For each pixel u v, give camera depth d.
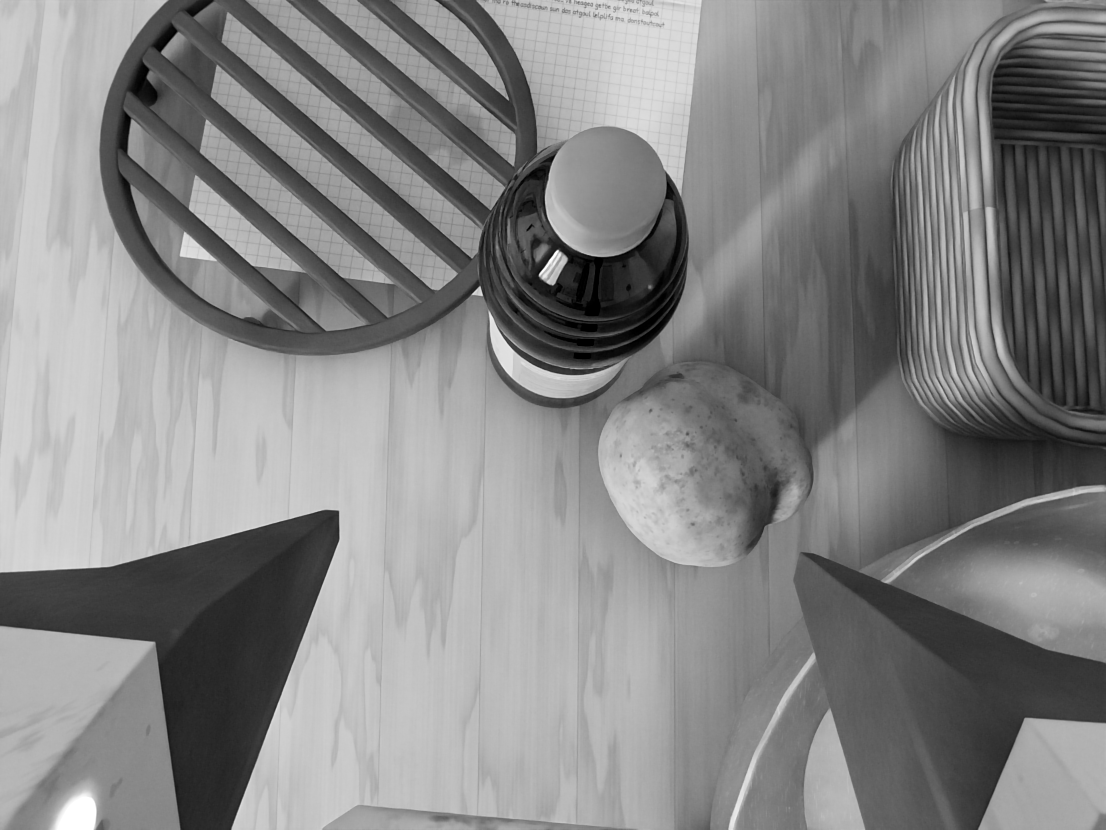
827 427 0.315
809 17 0.334
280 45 0.303
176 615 0.077
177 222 0.294
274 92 0.301
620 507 0.262
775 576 0.308
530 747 0.296
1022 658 0.086
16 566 0.294
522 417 0.310
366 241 0.296
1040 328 0.316
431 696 0.296
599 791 0.296
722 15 0.332
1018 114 0.314
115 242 0.309
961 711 0.079
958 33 0.337
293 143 0.317
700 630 0.304
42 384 0.302
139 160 0.313
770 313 0.319
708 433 0.249
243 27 0.321
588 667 0.300
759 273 0.321
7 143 0.312
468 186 0.318
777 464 0.264
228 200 0.295
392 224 0.315
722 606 0.305
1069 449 0.319
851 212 0.326
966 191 0.254
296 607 0.111
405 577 0.301
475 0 0.308
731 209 0.323
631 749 0.298
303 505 0.302
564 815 0.294
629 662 0.301
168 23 0.302
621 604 0.304
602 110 0.325
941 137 0.274
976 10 0.339
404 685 0.296
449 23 0.326
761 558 0.308
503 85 0.324
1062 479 0.318
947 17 0.338
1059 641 0.291
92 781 0.060
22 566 0.294
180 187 0.313
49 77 0.315
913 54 0.335
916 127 0.301
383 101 0.321
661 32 0.330
